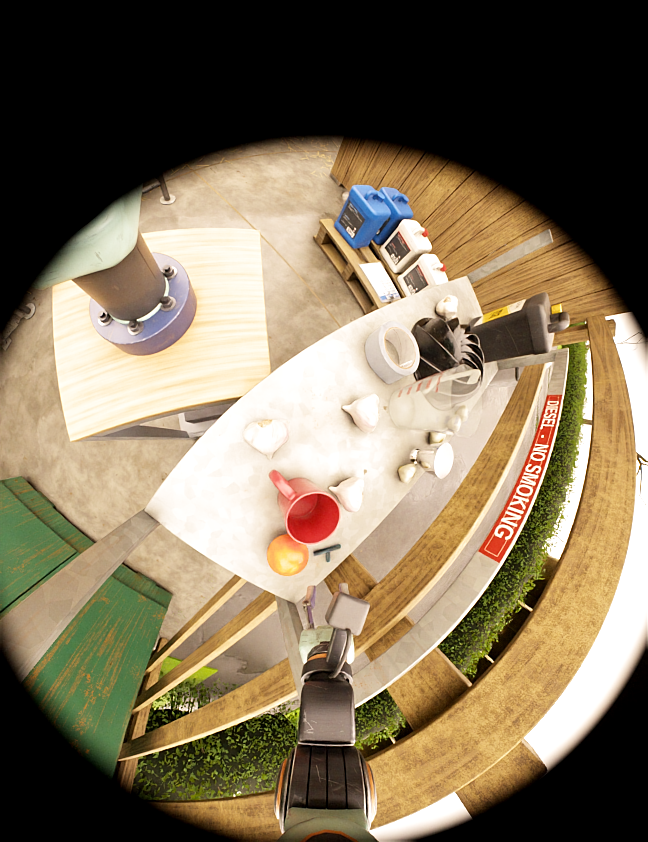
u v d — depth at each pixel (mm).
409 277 668
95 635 360
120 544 146
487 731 80
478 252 420
